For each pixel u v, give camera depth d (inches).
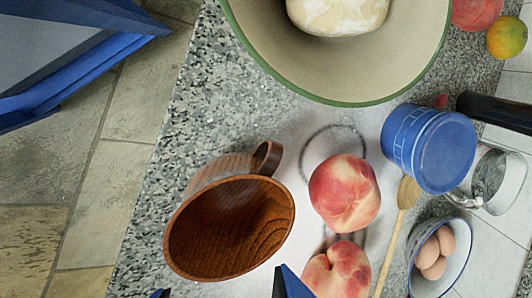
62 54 23.67
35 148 29.87
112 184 34.12
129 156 34.63
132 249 9.20
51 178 30.96
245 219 10.10
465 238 17.98
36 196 30.51
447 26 11.47
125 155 34.38
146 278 9.57
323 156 12.85
